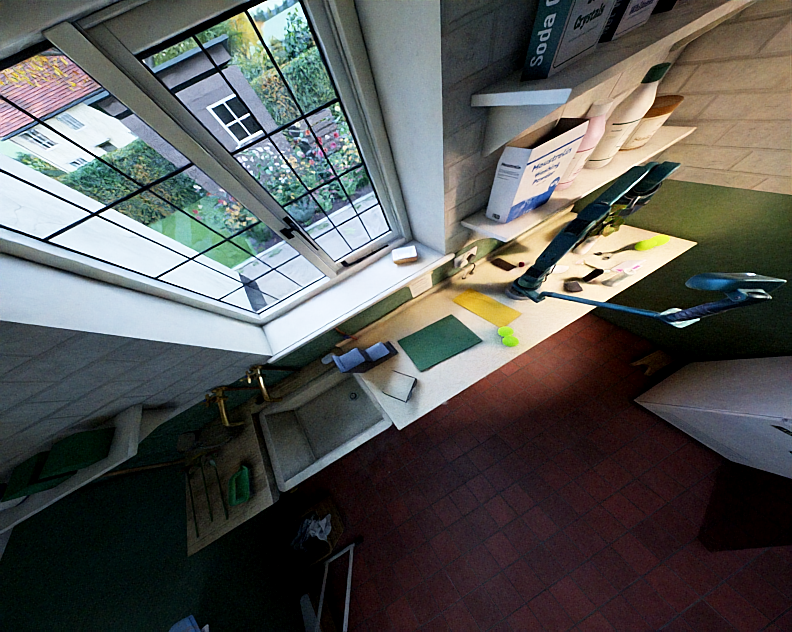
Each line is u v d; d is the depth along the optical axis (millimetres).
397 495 1323
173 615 836
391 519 1269
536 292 842
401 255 901
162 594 854
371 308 911
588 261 944
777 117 562
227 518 772
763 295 353
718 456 1061
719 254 843
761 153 617
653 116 590
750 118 590
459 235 787
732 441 905
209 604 920
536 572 1019
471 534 1146
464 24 311
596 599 936
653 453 1126
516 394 1446
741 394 860
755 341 974
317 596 1168
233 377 798
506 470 1249
